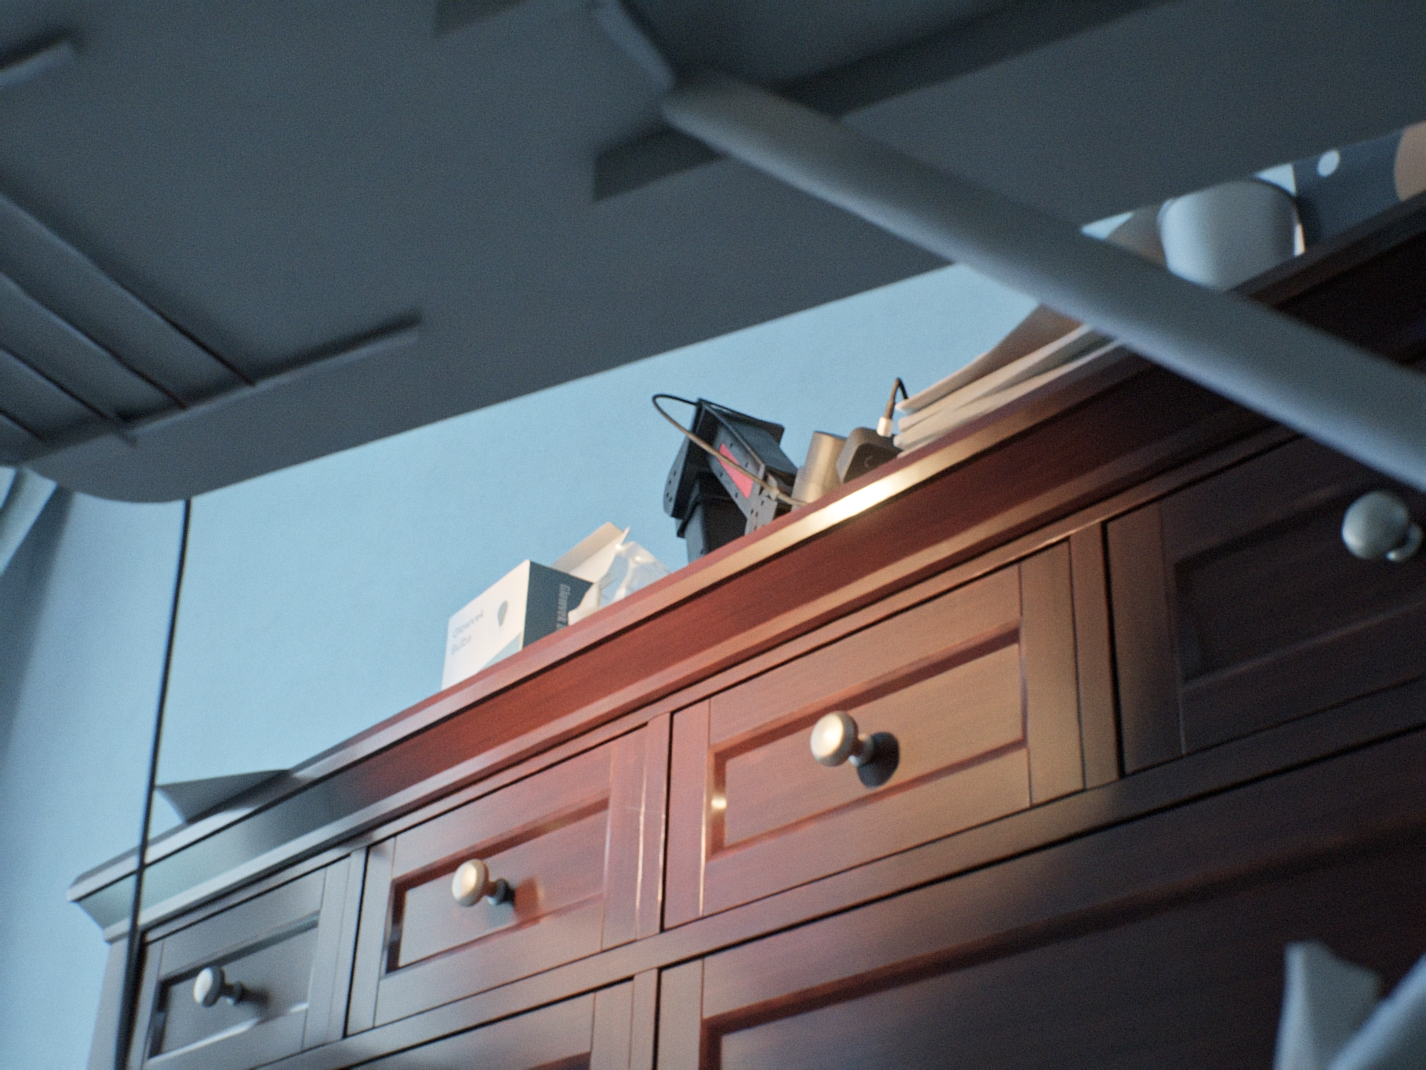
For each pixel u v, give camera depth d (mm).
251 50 732
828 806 1227
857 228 811
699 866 1286
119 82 749
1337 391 519
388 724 1571
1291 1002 453
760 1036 1198
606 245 825
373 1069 1483
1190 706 1036
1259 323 541
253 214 814
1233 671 1024
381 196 802
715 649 1337
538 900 1418
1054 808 1077
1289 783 973
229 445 969
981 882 1100
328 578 2898
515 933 1411
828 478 1655
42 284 860
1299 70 726
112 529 3623
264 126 768
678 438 2346
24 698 3646
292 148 778
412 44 727
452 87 746
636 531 2341
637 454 2400
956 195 616
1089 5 683
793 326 2254
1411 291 999
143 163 789
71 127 771
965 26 708
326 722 2743
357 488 2934
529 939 1396
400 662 2649
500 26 684
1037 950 1063
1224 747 1007
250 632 3029
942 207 617
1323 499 1022
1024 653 1139
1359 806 939
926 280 2103
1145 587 1088
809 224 810
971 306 2032
